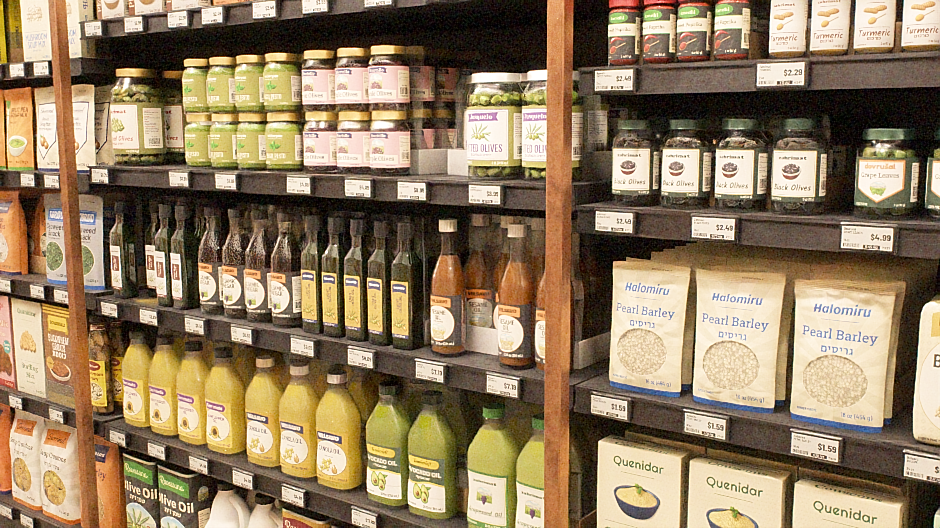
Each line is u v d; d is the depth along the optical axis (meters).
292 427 1.898
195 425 2.097
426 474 1.697
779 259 1.448
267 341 1.888
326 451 1.848
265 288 1.921
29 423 2.587
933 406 1.171
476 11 1.692
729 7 1.265
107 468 2.353
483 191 1.511
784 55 1.236
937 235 1.131
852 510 1.247
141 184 2.072
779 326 1.306
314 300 1.818
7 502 2.631
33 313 2.466
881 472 1.199
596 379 1.496
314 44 2.293
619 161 1.391
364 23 1.883
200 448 2.102
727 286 1.343
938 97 1.490
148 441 2.161
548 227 1.384
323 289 1.796
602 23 1.825
